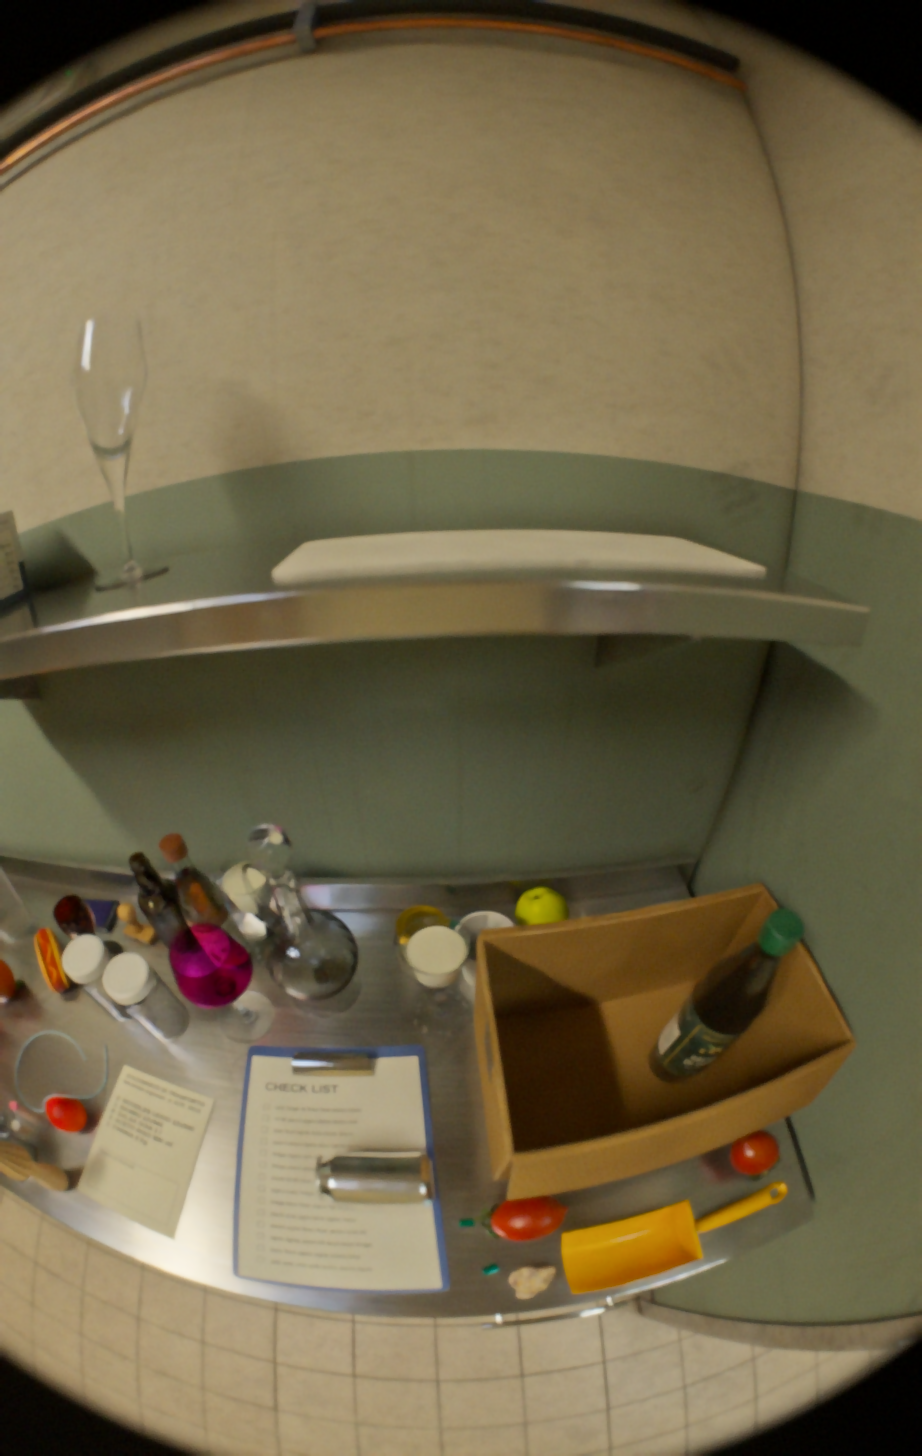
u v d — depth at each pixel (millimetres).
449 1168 361
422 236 283
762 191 194
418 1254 266
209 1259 223
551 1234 282
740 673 541
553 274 307
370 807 629
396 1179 307
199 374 344
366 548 313
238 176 209
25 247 176
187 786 604
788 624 239
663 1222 267
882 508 292
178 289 284
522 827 657
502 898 687
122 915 569
